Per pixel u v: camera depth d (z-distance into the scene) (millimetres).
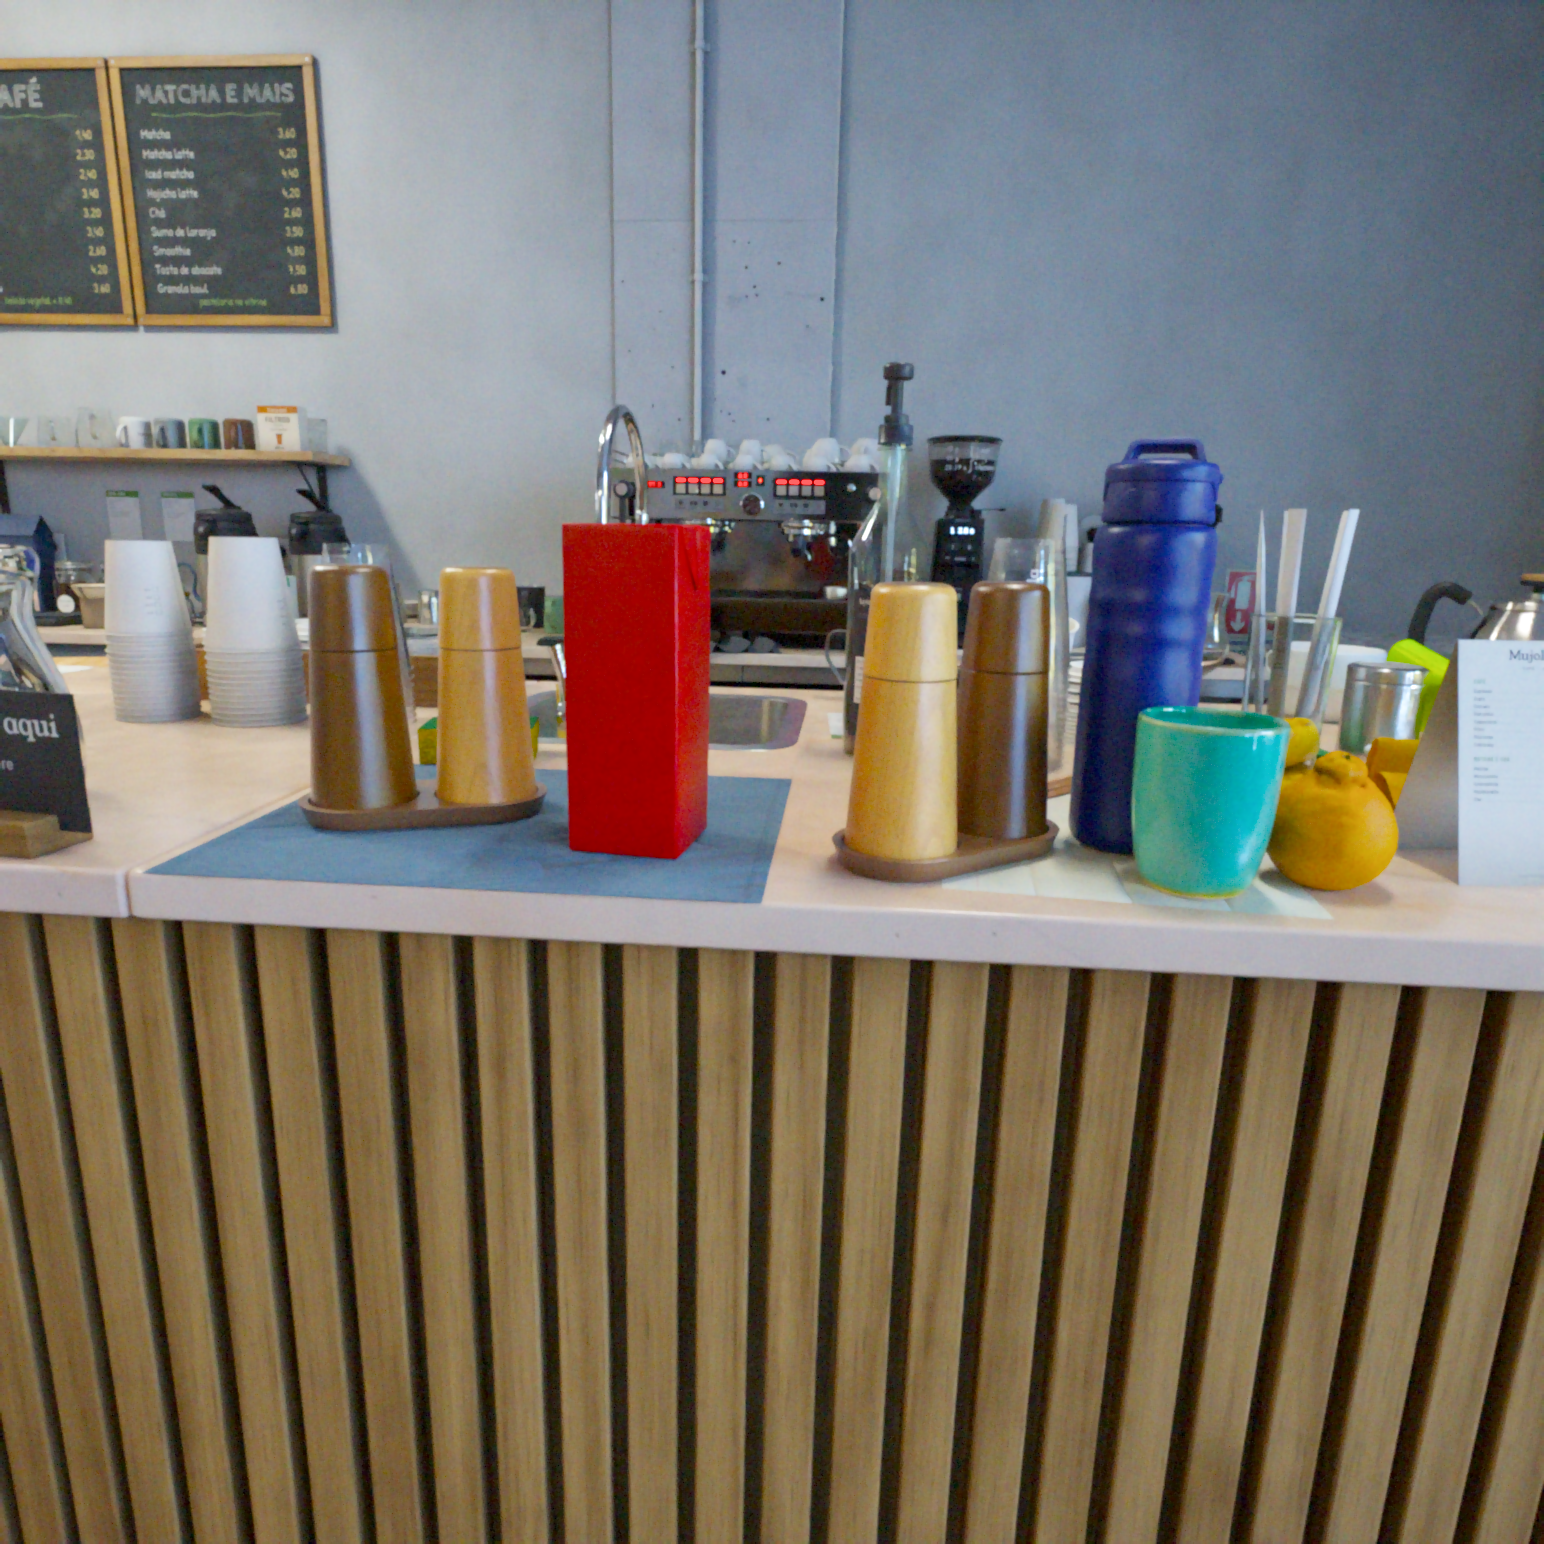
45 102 2877
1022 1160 615
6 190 2941
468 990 643
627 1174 640
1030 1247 628
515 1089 632
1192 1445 652
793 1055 611
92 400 3070
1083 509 2909
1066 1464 662
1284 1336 628
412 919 573
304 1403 702
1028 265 2776
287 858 606
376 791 665
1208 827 551
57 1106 667
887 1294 644
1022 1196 620
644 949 603
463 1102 644
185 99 2845
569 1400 683
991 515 2933
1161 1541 696
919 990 618
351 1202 661
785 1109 620
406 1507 716
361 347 2970
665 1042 616
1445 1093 583
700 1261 650
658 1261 652
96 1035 648
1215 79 2639
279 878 572
